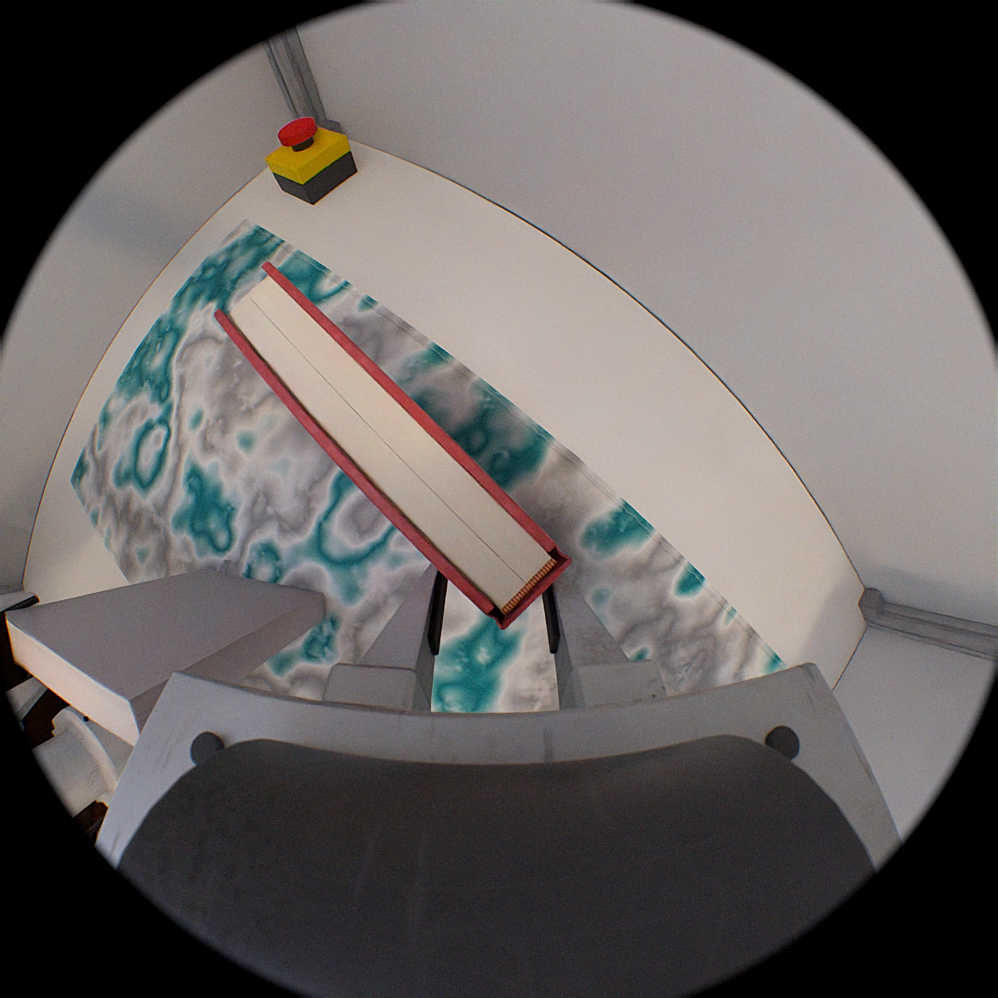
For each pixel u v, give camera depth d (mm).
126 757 175
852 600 300
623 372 275
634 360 276
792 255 135
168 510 244
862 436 187
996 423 72
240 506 251
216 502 249
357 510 259
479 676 265
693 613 279
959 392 90
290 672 253
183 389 245
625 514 274
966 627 151
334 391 85
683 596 278
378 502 83
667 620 277
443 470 88
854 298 121
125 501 239
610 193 189
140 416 240
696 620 279
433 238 263
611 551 273
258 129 194
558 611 91
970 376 78
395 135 228
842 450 216
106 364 234
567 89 122
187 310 244
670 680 278
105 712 67
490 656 266
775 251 142
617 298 275
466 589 85
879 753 186
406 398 84
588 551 272
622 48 79
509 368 268
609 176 175
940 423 115
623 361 275
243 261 248
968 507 119
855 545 276
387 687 64
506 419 267
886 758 174
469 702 265
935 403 111
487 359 267
